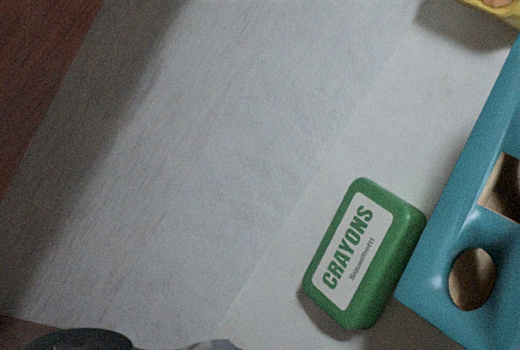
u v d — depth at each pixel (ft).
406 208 2.215
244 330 2.753
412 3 2.508
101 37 2.338
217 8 2.396
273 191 2.696
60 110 2.402
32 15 1.651
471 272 1.881
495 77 2.229
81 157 2.496
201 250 2.739
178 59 2.435
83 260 2.658
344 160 2.602
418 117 2.407
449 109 2.324
